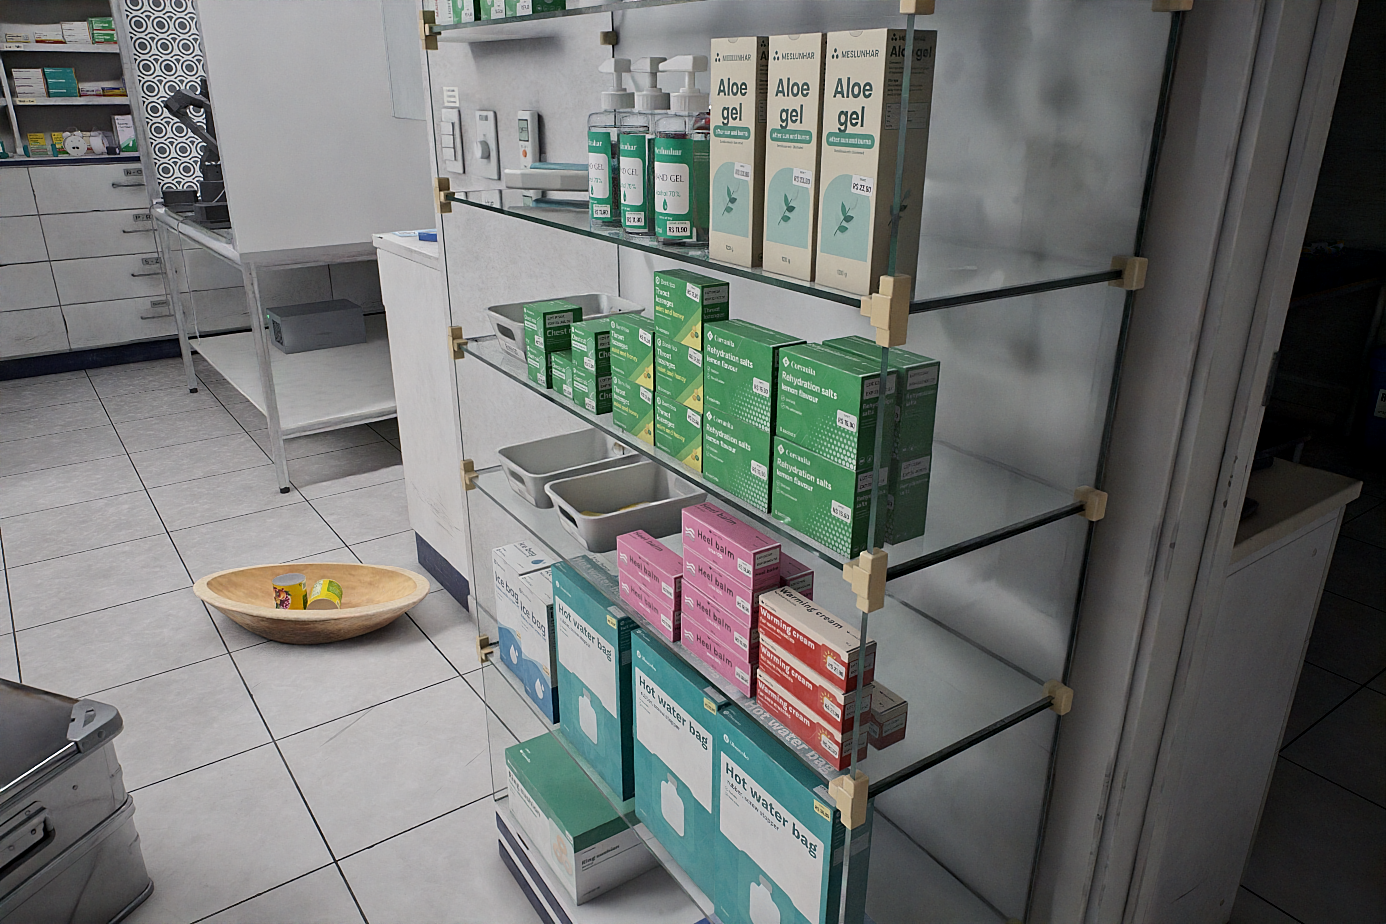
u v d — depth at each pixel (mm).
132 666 2241
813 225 699
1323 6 731
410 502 2669
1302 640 1368
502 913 1577
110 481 3279
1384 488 3242
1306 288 2968
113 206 4380
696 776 1029
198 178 4017
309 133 2893
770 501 810
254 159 2825
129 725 2036
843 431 710
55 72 4305
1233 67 729
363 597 2477
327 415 3221
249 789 1852
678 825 1091
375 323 4453
